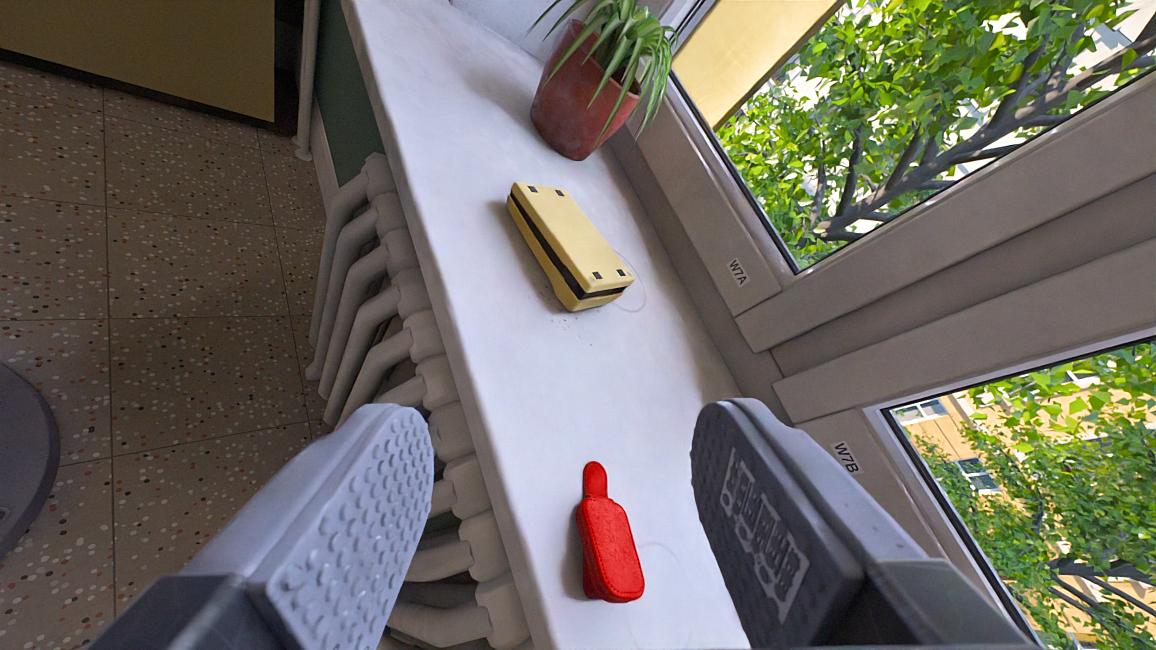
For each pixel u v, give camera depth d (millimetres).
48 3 748
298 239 1049
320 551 54
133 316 766
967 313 311
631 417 324
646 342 394
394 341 405
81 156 834
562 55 395
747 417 76
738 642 281
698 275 510
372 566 69
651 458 316
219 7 838
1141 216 260
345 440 70
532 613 214
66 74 881
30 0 737
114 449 670
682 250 524
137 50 853
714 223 464
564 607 213
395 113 316
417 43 386
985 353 306
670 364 404
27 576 562
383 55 342
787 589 58
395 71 342
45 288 709
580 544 237
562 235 322
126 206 843
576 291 312
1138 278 252
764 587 65
